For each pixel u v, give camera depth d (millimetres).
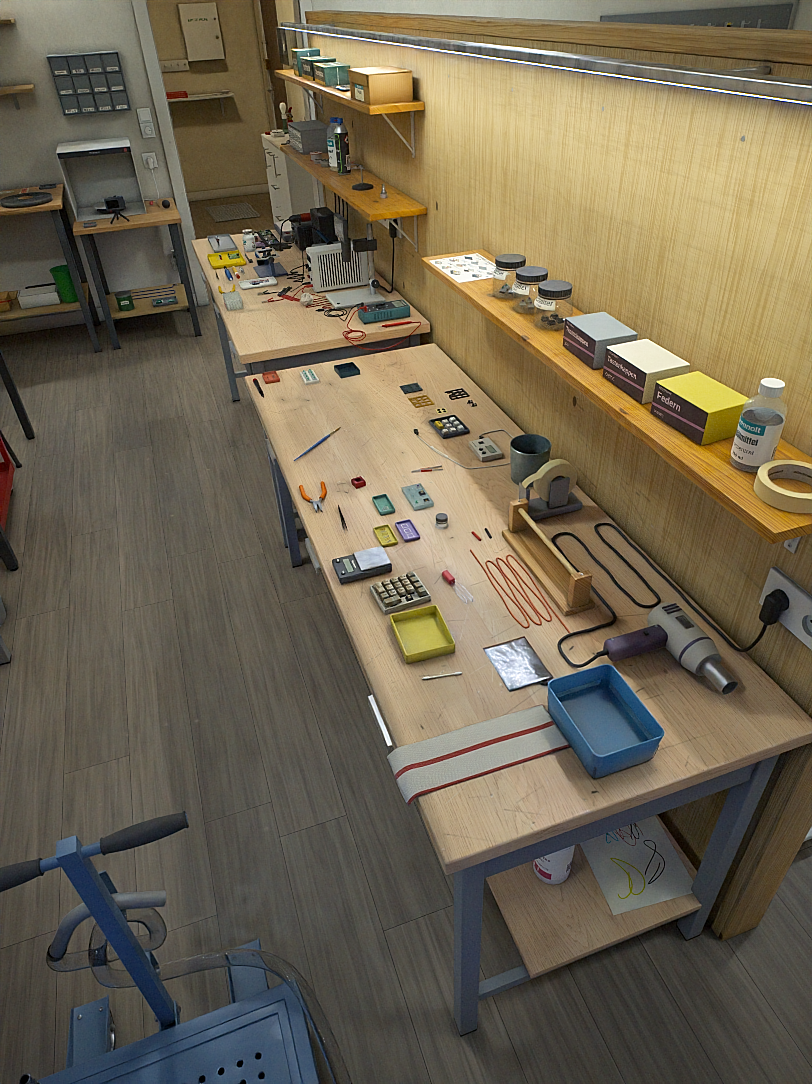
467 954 1357
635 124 1347
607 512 1772
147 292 5079
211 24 7203
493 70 1796
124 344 4865
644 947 1729
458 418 2145
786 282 1107
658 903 1633
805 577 1210
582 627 1454
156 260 5145
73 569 2963
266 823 2025
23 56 4284
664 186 1312
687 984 1662
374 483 1904
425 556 1654
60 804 2098
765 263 1136
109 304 4910
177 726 2306
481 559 1637
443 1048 1581
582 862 1715
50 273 4972
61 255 4932
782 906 1792
